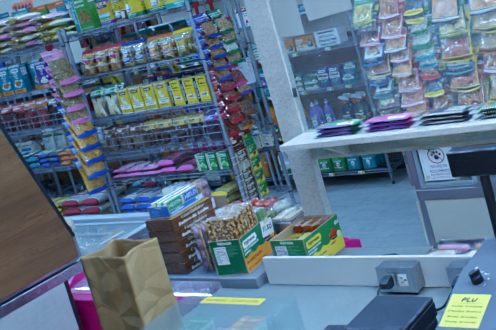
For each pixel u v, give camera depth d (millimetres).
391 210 5663
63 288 2963
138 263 1970
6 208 2829
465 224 3917
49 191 9372
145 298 1963
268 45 2452
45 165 5739
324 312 2050
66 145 6143
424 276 2034
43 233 2933
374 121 2205
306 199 2525
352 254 2399
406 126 2153
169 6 4660
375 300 1704
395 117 2172
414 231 5135
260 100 7307
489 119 2016
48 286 2914
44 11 5777
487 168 1646
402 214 5518
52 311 2912
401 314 1607
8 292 2787
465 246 2166
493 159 1634
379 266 2058
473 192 3837
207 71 4692
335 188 6584
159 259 2003
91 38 8285
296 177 2524
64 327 2942
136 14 4853
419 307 1617
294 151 2502
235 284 2375
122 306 1971
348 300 2083
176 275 2530
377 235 5240
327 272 2205
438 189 3938
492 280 1571
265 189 4927
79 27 5336
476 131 2003
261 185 4906
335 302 2092
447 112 2078
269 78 2483
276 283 2320
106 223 4078
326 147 2293
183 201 2584
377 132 2201
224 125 4736
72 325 2970
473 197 3856
